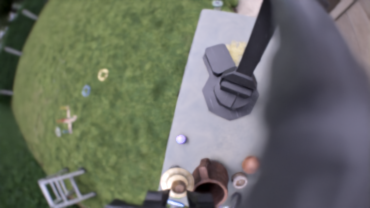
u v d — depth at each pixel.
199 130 0.514
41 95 1.797
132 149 1.339
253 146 0.478
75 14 1.772
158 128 1.305
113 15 1.497
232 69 0.332
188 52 1.305
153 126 1.305
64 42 1.742
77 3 1.824
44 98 1.749
